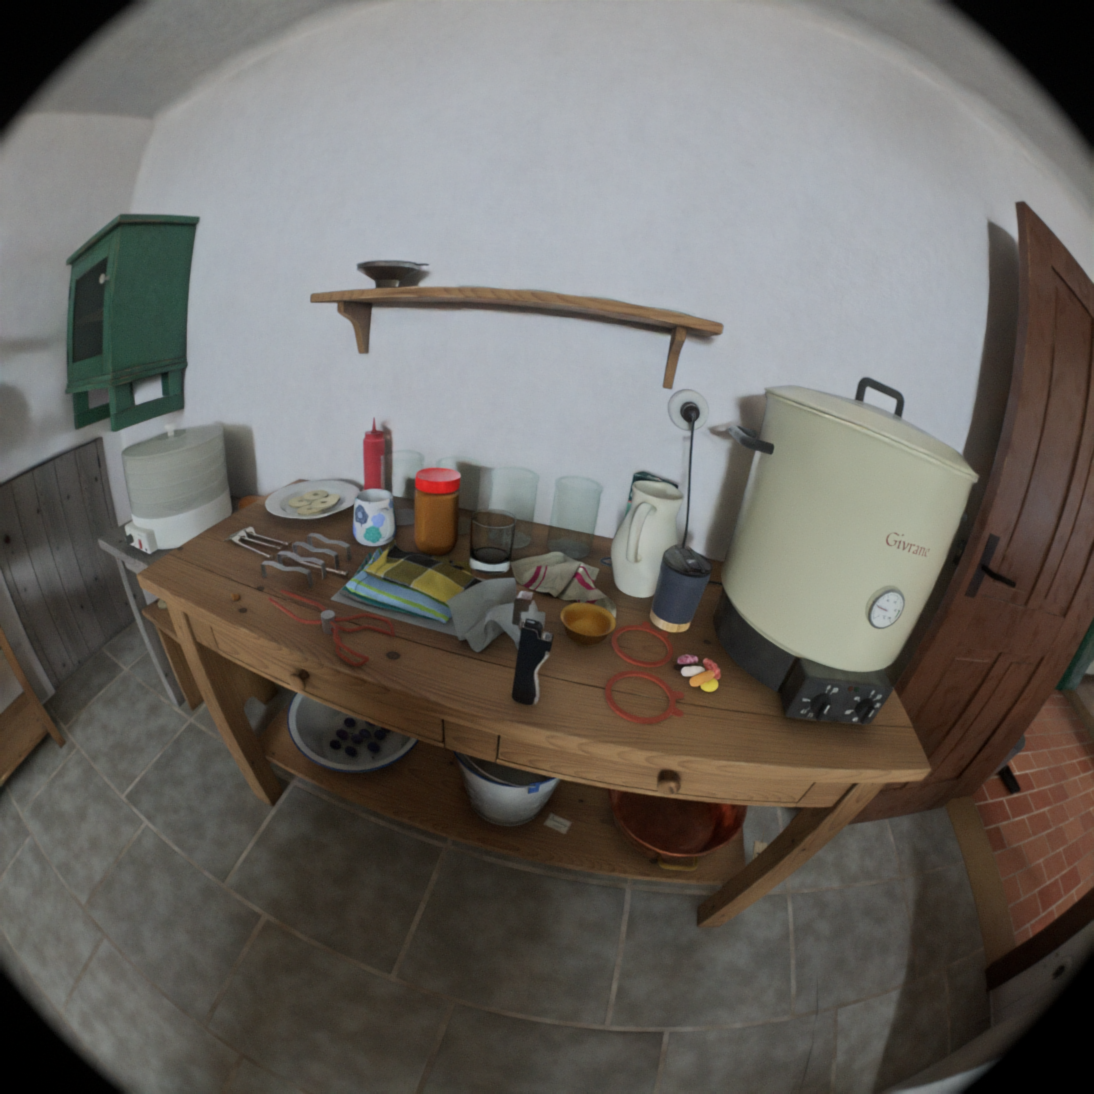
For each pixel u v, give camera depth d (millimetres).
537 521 1047
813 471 480
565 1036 553
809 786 534
